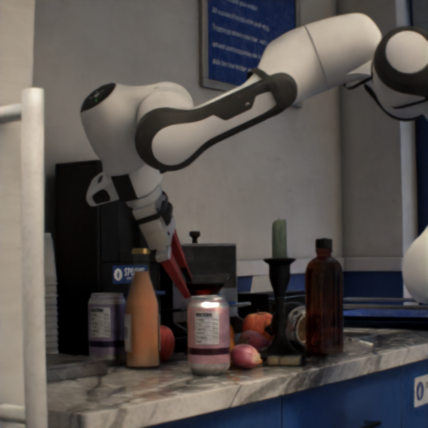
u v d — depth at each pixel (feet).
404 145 8.857
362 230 9.022
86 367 4.742
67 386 4.396
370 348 5.986
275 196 8.223
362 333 7.083
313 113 8.792
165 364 5.295
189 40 7.314
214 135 4.700
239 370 4.992
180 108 4.692
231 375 4.790
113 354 5.222
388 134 8.876
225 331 4.832
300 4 8.681
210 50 7.503
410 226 8.904
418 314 8.113
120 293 5.379
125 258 5.969
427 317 7.208
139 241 6.090
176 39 7.184
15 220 3.140
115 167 4.992
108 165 5.009
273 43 4.869
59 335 5.953
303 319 6.121
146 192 5.065
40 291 2.956
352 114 9.113
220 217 7.570
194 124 4.643
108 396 4.092
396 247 8.801
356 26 4.775
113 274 5.872
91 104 4.844
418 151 9.041
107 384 4.475
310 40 4.775
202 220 7.380
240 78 7.826
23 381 3.140
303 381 4.920
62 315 5.935
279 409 4.848
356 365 5.392
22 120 2.979
